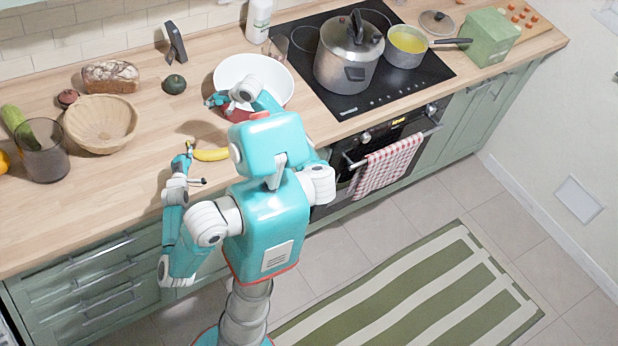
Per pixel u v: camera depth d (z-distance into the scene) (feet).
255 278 4.782
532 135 9.689
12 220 5.044
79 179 5.421
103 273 5.980
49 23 5.659
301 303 8.367
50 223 5.097
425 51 7.227
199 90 6.410
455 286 9.063
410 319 8.557
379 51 6.495
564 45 8.550
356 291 8.648
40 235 5.012
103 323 6.896
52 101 5.904
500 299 9.088
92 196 5.341
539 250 9.853
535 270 9.583
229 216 4.254
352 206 8.817
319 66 6.695
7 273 4.814
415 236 9.498
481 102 8.705
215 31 7.023
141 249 6.119
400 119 7.231
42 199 5.221
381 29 7.718
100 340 7.493
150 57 6.560
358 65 6.443
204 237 4.179
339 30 6.497
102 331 6.981
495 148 10.460
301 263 8.760
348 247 9.104
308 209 4.412
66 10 5.660
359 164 7.046
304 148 4.080
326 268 8.796
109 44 6.265
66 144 5.626
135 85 6.080
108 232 5.226
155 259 6.408
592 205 9.200
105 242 5.617
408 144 7.425
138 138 5.844
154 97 6.215
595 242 9.438
